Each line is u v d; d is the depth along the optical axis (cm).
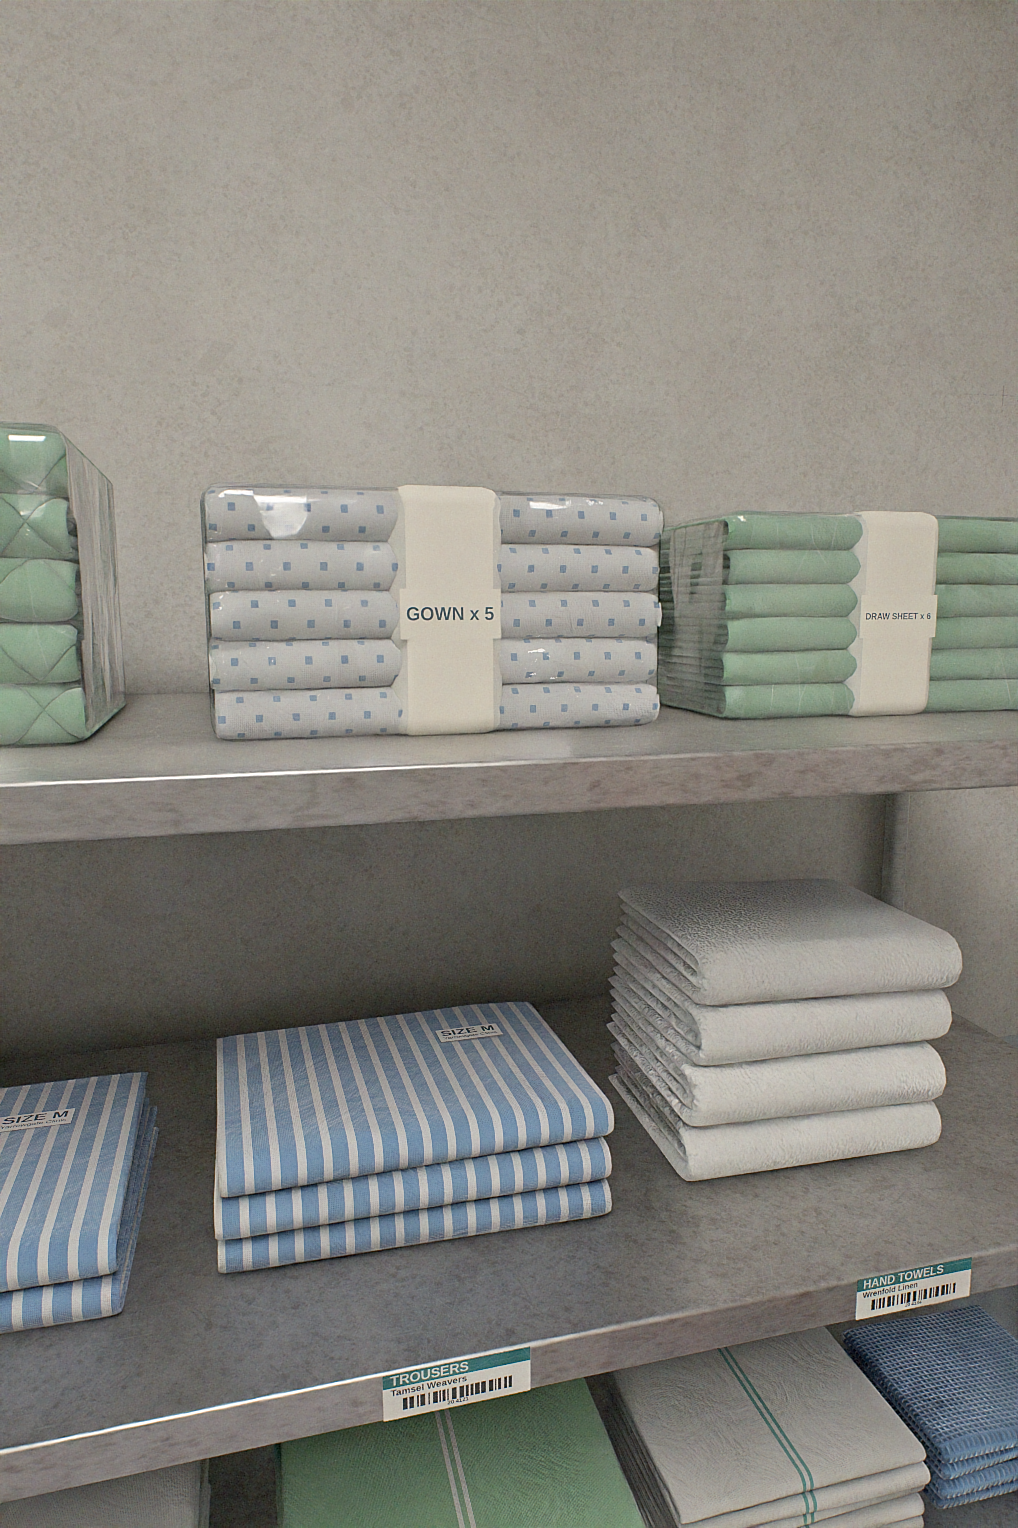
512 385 98.7
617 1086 86.9
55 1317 58.4
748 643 68.7
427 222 94.3
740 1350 92.8
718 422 104.9
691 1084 71.3
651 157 99.0
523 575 61.9
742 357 104.5
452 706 61.4
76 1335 58.4
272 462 93.8
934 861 120.3
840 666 70.7
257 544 57.9
